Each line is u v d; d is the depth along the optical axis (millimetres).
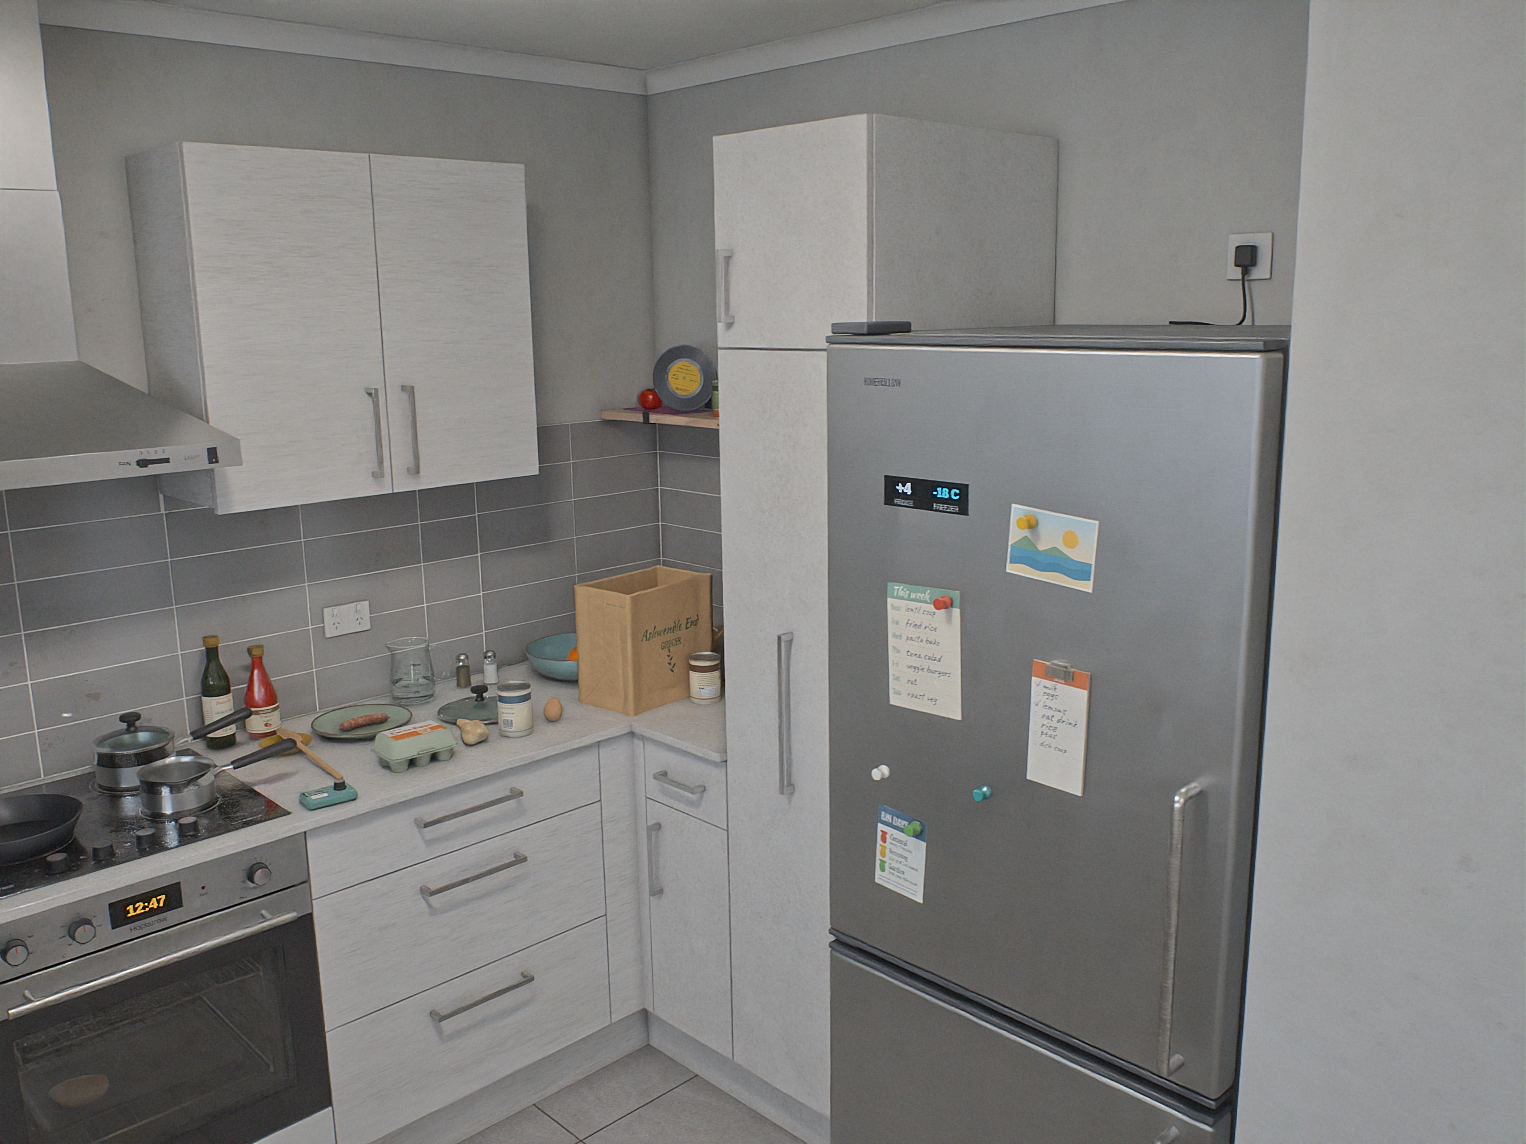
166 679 2771
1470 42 1351
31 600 2561
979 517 1945
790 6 2692
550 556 3446
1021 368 1850
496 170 2823
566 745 2795
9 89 2248
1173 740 1762
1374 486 1496
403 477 2765
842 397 2111
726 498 2595
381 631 3122
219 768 2477
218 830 2335
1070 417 1803
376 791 2528
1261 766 1750
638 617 2949
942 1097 2186
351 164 2588
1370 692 1535
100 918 2161
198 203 2389
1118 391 1743
